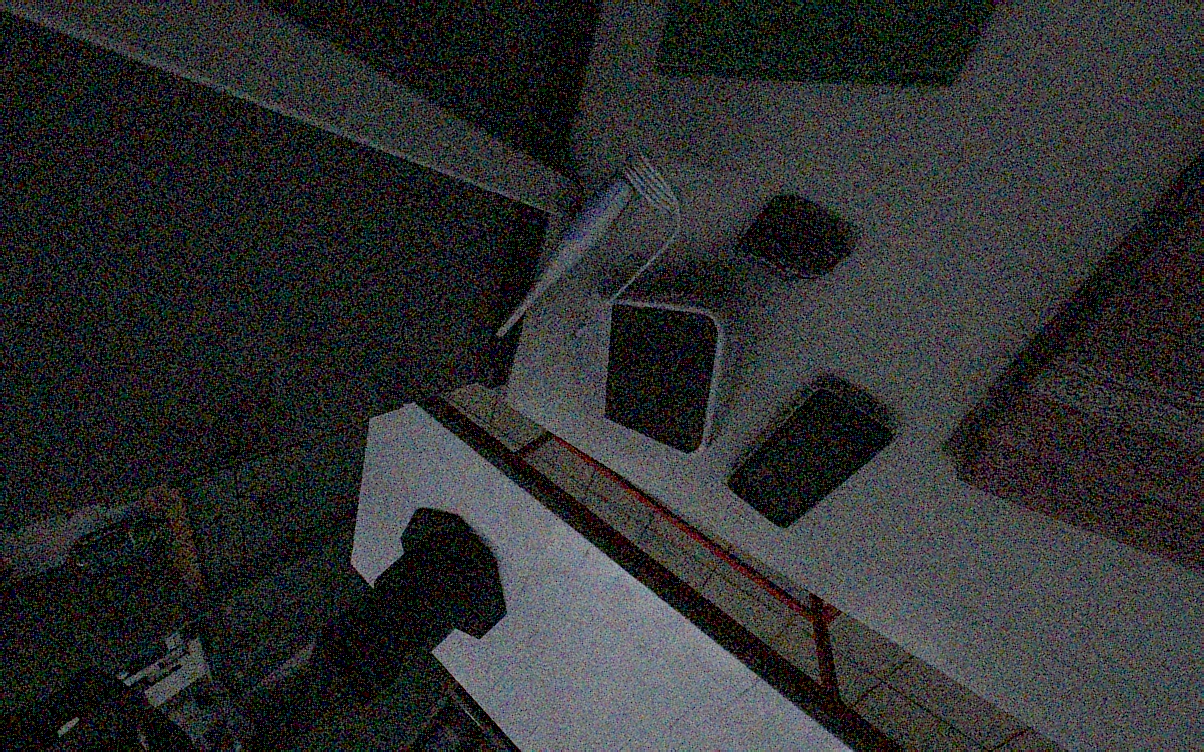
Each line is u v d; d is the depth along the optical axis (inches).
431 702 81.90
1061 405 7.24
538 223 14.51
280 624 74.50
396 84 5.88
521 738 21.12
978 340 8.26
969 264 8.04
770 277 9.93
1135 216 6.85
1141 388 6.71
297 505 70.34
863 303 9.09
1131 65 6.49
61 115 4.80
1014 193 7.49
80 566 53.75
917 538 9.71
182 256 6.35
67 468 6.31
